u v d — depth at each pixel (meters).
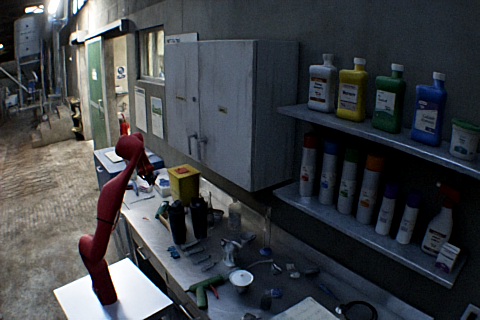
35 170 4.727
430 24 0.763
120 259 2.561
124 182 1.136
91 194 3.978
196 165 2.211
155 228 1.717
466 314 0.820
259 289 1.294
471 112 0.738
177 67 1.592
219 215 1.852
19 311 1.920
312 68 1.059
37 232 3.035
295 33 1.228
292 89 1.287
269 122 1.265
